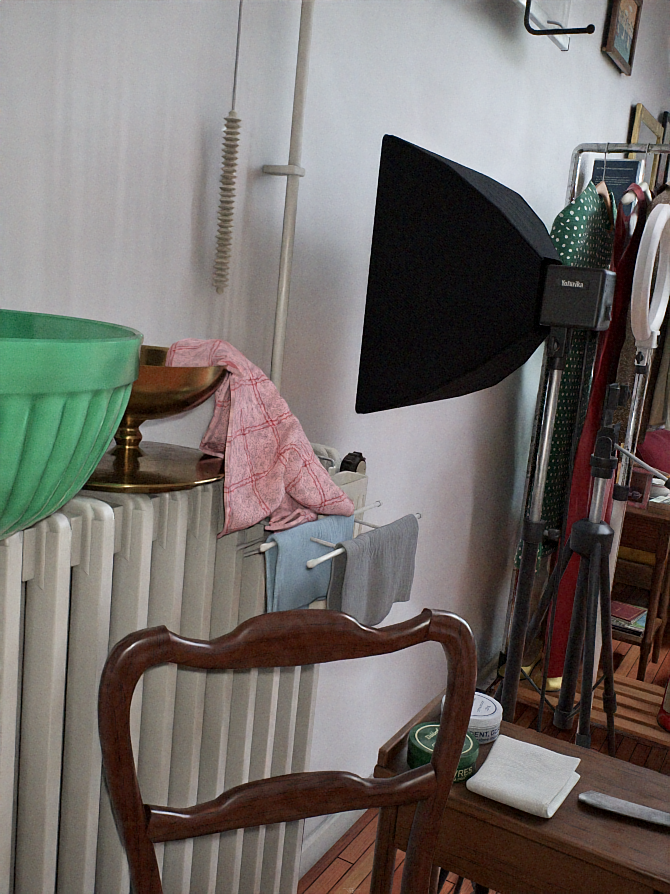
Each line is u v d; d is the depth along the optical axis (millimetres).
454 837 1073
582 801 1058
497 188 1408
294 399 1494
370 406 1315
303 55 1255
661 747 2364
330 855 1903
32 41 917
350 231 1560
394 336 1294
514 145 2196
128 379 692
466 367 1308
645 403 2232
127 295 1102
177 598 956
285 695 1232
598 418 2335
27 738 826
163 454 982
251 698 1132
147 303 1136
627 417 2185
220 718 1079
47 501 678
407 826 1103
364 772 2059
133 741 933
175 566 943
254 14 1223
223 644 884
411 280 1278
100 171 1028
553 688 2548
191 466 949
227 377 1014
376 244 1275
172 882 1068
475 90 1927
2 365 587
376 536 1051
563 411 2425
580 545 1759
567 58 2434
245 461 991
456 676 975
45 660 809
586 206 2260
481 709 1197
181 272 1184
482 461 2409
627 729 2388
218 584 1051
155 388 866
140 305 1126
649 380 2169
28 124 930
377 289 1284
